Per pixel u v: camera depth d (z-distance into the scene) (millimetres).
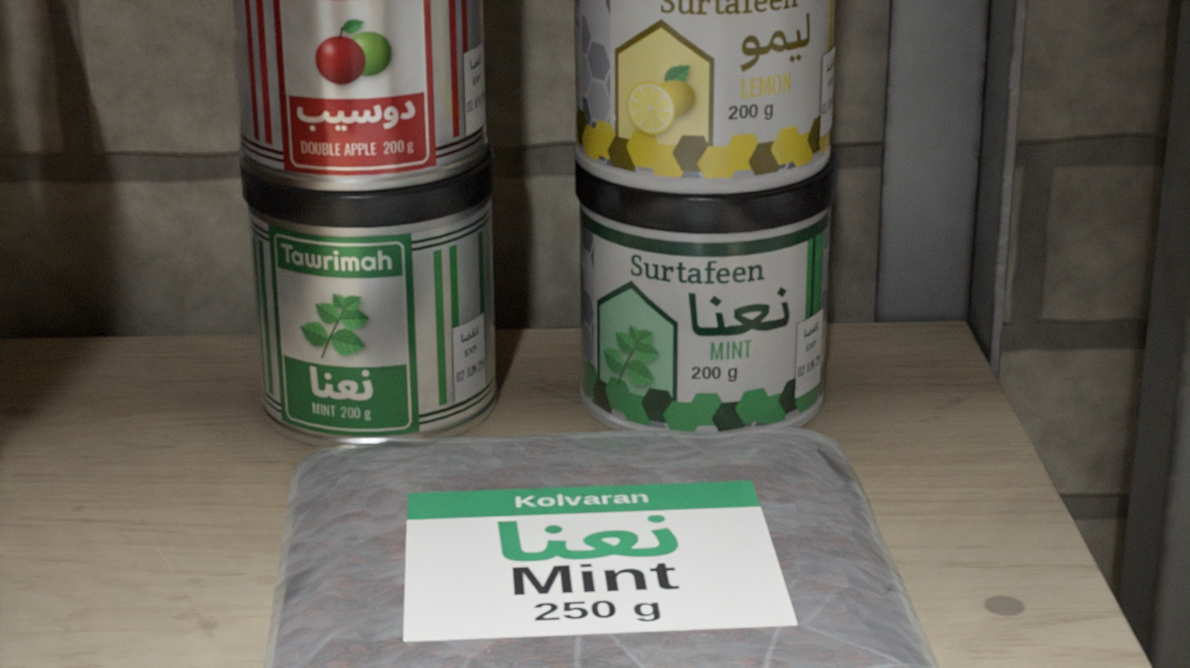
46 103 681
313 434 609
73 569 542
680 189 579
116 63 677
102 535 559
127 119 684
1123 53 688
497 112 688
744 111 571
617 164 586
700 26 561
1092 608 520
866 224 707
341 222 578
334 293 588
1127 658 498
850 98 690
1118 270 717
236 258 704
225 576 538
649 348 601
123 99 681
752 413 607
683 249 585
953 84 669
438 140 580
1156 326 669
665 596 458
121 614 520
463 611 453
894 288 695
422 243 587
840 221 707
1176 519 665
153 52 676
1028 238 712
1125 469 747
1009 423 622
